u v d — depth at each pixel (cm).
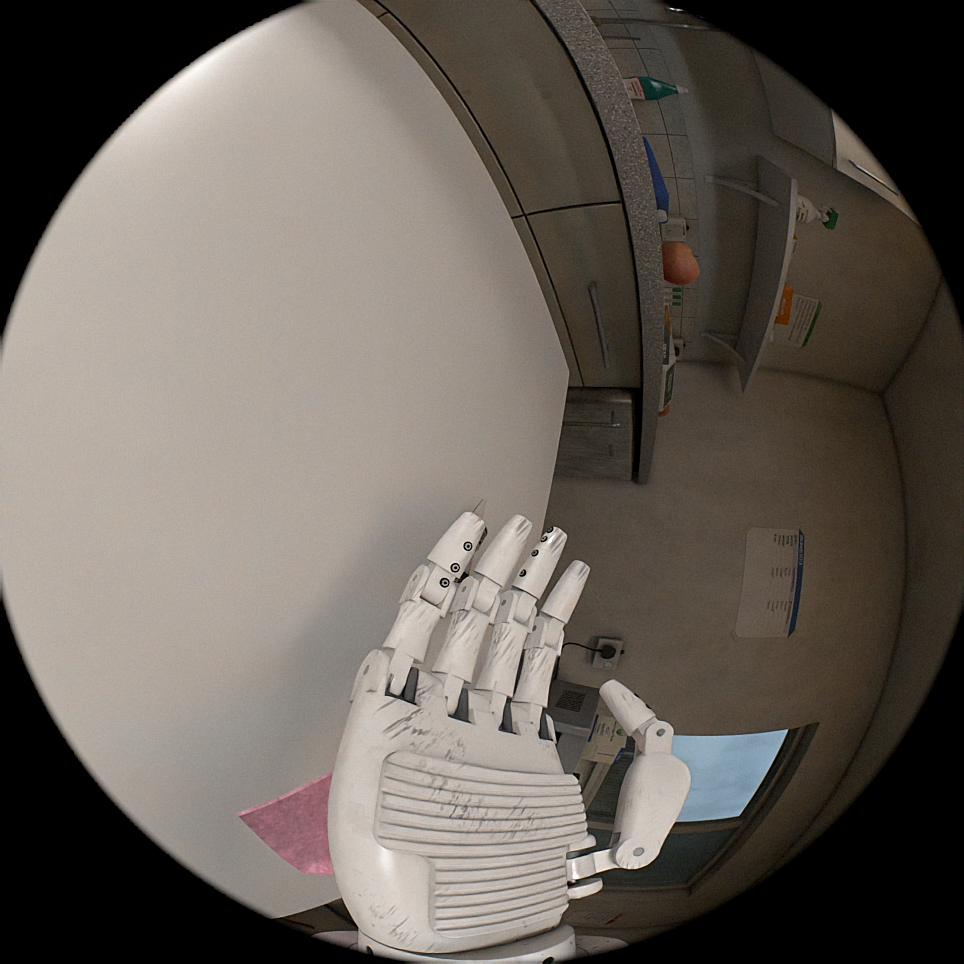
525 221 35.3
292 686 9.4
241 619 7.9
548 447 38.6
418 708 6.6
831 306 49.7
